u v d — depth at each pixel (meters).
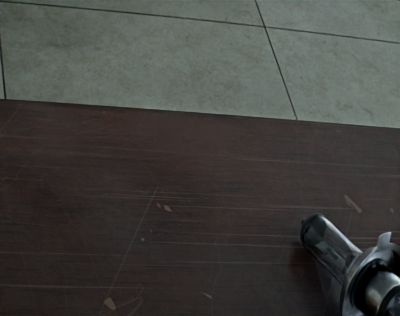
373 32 2.426
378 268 0.511
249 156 0.588
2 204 0.513
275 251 0.546
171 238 0.531
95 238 0.517
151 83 2.079
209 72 2.153
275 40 2.291
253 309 0.517
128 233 0.525
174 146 0.575
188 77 2.124
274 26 2.323
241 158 0.585
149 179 0.553
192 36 2.214
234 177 0.573
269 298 0.524
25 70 1.998
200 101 2.087
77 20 2.139
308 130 0.617
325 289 0.539
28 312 0.476
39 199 0.522
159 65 2.122
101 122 0.571
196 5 2.289
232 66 2.188
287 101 2.167
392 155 0.625
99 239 0.517
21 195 0.520
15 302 0.477
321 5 2.433
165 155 0.569
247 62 2.211
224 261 0.532
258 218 0.558
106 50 2.104
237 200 0.562
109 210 0.531
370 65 2.337
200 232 0.540
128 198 0.540
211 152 0.581
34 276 0.490
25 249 0.499
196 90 2.105
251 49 2.244
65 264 0.501
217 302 0.513
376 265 0.512
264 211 0.563
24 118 0.555
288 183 0.583
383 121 2.219
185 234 0.536
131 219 0.532
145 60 2.119
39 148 0.545
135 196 0.543
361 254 0.508
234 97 2.125
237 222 0.552
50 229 0.512
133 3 2.229
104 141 0.562
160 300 0.503
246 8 2.336
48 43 2.068
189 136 0.584
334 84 2.251
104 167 0.550
